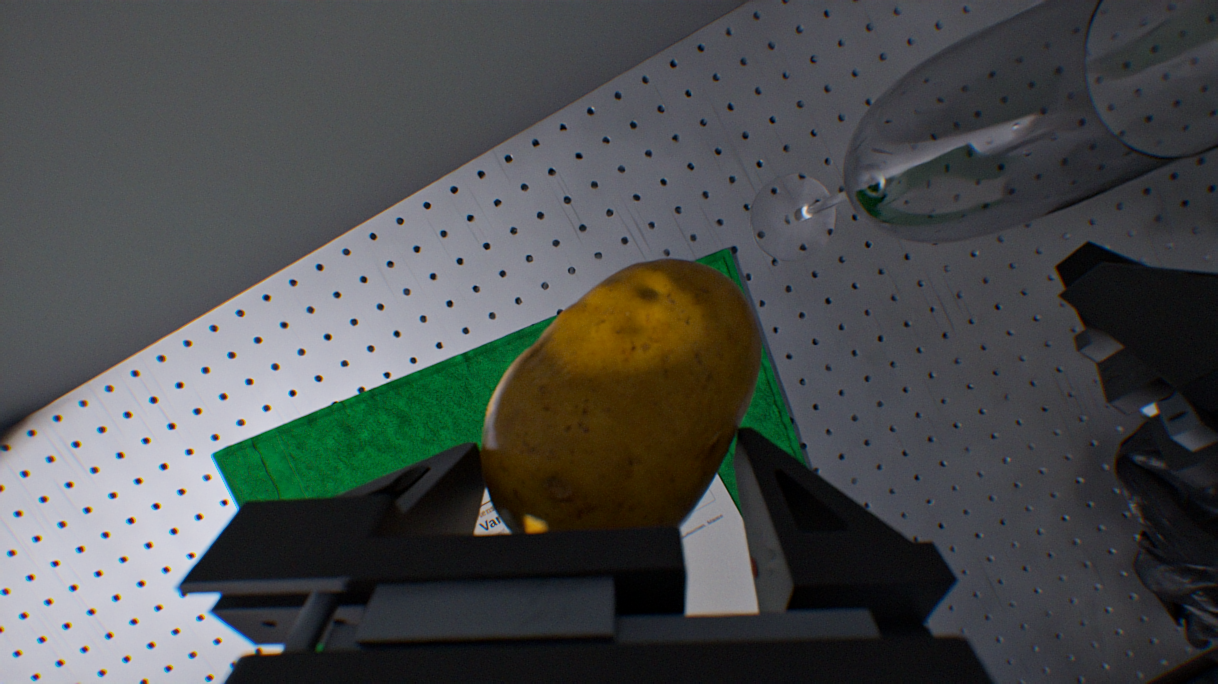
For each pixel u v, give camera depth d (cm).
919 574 8.4
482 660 5.8
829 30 32.9
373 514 7.9
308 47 16.6
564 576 6.8
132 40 13.2
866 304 35.0
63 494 34.6
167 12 13.0
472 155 32.3
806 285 34.7
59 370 29.8
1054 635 38.2
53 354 27.5
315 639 6.8
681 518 11.0
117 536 35.0
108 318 26.9
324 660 5.9
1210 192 35.0
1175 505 33.6
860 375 35.5
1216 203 35.0
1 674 35.8
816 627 6.4
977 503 36.8
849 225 34.3
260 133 19.4
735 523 35.8
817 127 33.6
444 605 6.6
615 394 10.2
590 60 28.5
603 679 5.5
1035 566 37.5
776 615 6.6
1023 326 35.5
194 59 14.8
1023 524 37.1
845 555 8.9
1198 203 34.9
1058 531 37.3
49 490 34.5
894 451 36.2
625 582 6.9
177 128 16.9
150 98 15.2
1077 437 36.5
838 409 35.7
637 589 7.0
